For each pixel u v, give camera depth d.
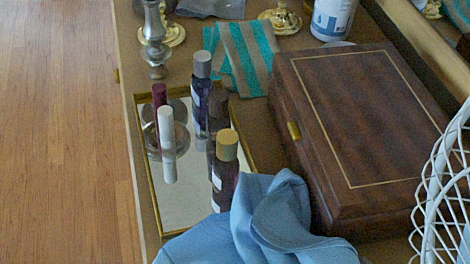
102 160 1.657
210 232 0.540
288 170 0.571
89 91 1.898
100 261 1.392
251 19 0.865
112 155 1.674
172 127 0.592
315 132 0.538
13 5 2.304
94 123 1.778
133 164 0.622
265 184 0.567
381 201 0.480
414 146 0.529
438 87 0.783
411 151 0.523
